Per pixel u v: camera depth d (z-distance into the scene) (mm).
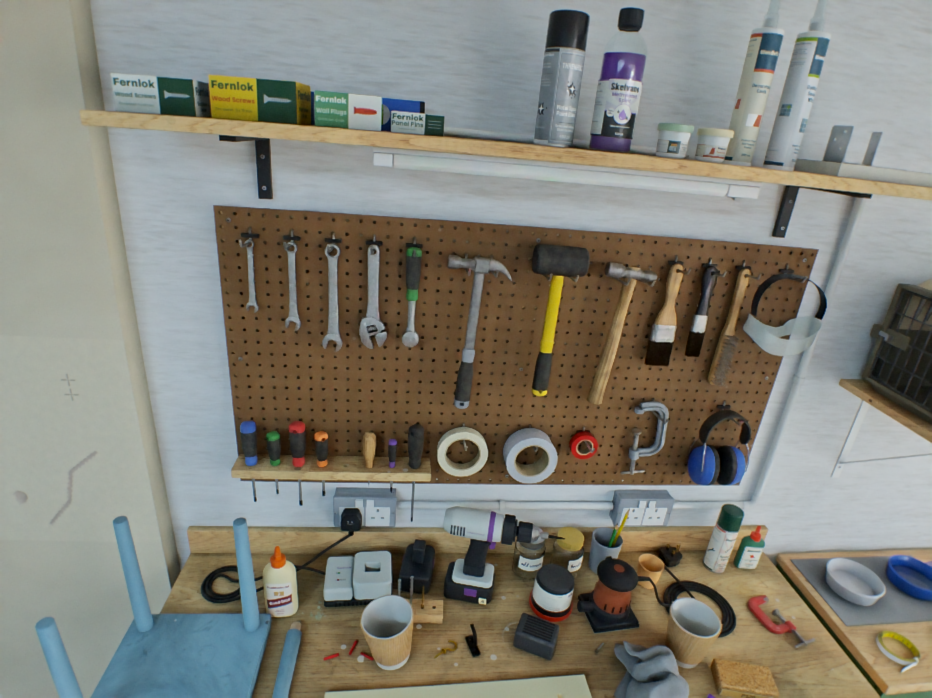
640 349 1149
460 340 1100
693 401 1216
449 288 1053
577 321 1109
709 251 1076
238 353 1063
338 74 909
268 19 866
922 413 1082
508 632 1131
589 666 1070
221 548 1256
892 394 1139
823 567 1412
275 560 1066
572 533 1276
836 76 989
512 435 1187
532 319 1101
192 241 994
